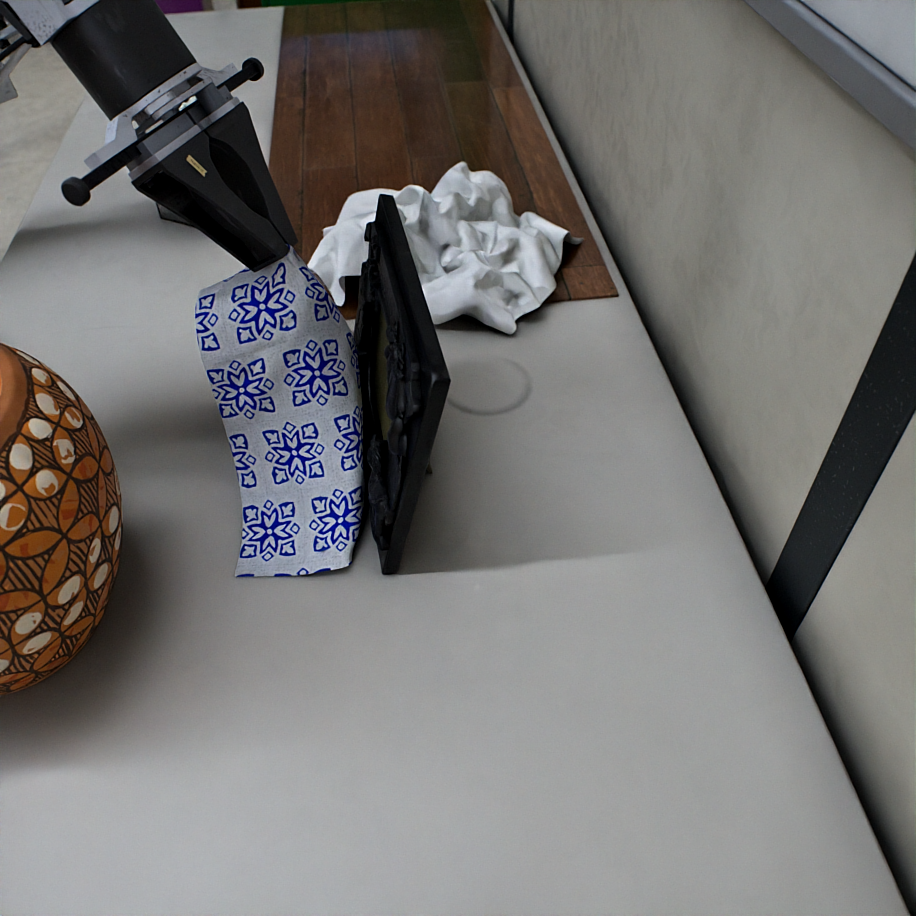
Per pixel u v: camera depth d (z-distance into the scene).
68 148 0.926
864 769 0.421
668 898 0.376
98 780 0.417
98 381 0.638
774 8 0.394
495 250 0.689
